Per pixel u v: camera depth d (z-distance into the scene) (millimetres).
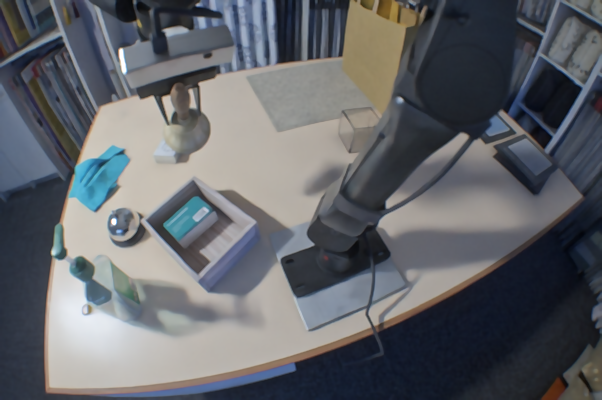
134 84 181
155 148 658
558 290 1176
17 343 912
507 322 1112
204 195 529
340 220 310
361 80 811
